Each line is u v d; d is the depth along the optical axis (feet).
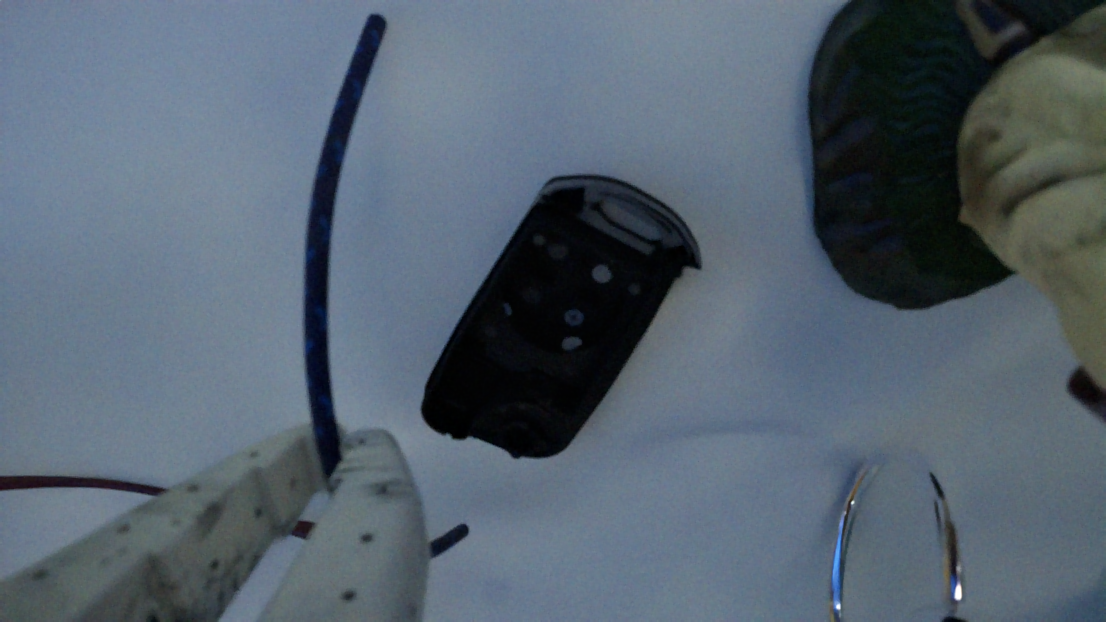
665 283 0.486
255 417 0.638
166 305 0.584
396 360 0.584
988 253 0.451
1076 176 0.292
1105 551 0.597
